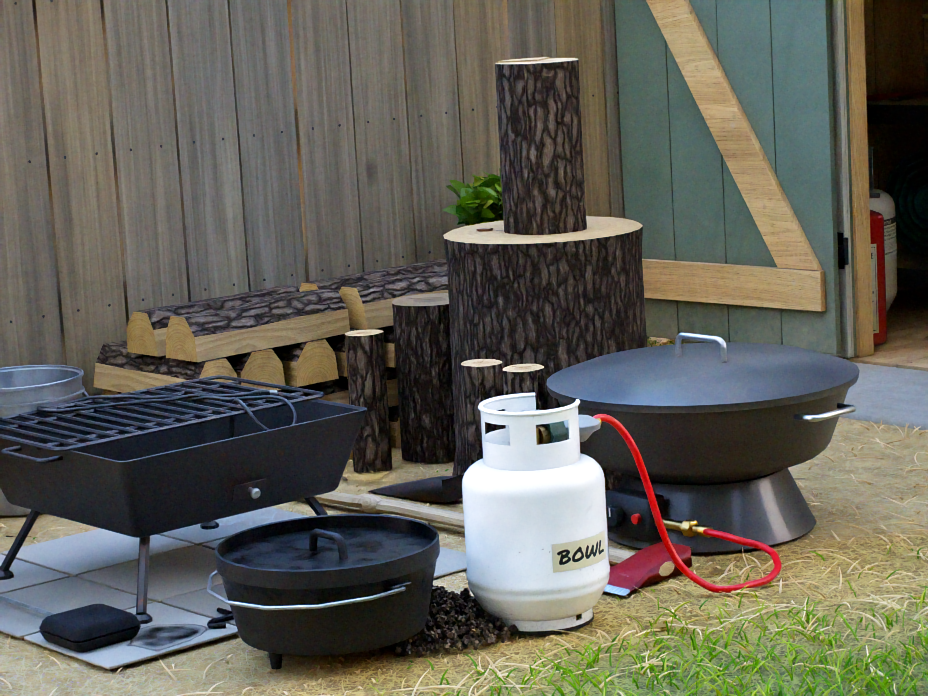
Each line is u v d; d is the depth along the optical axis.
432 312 4.420
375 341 4.380
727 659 3.165
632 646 3.203
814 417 3.590
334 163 5.002
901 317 5.770
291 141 4.924
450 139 5.208
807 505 3.855
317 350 4.470
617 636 3.264
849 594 3.437
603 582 3.339
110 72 4.624
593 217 4.374
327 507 4.174
